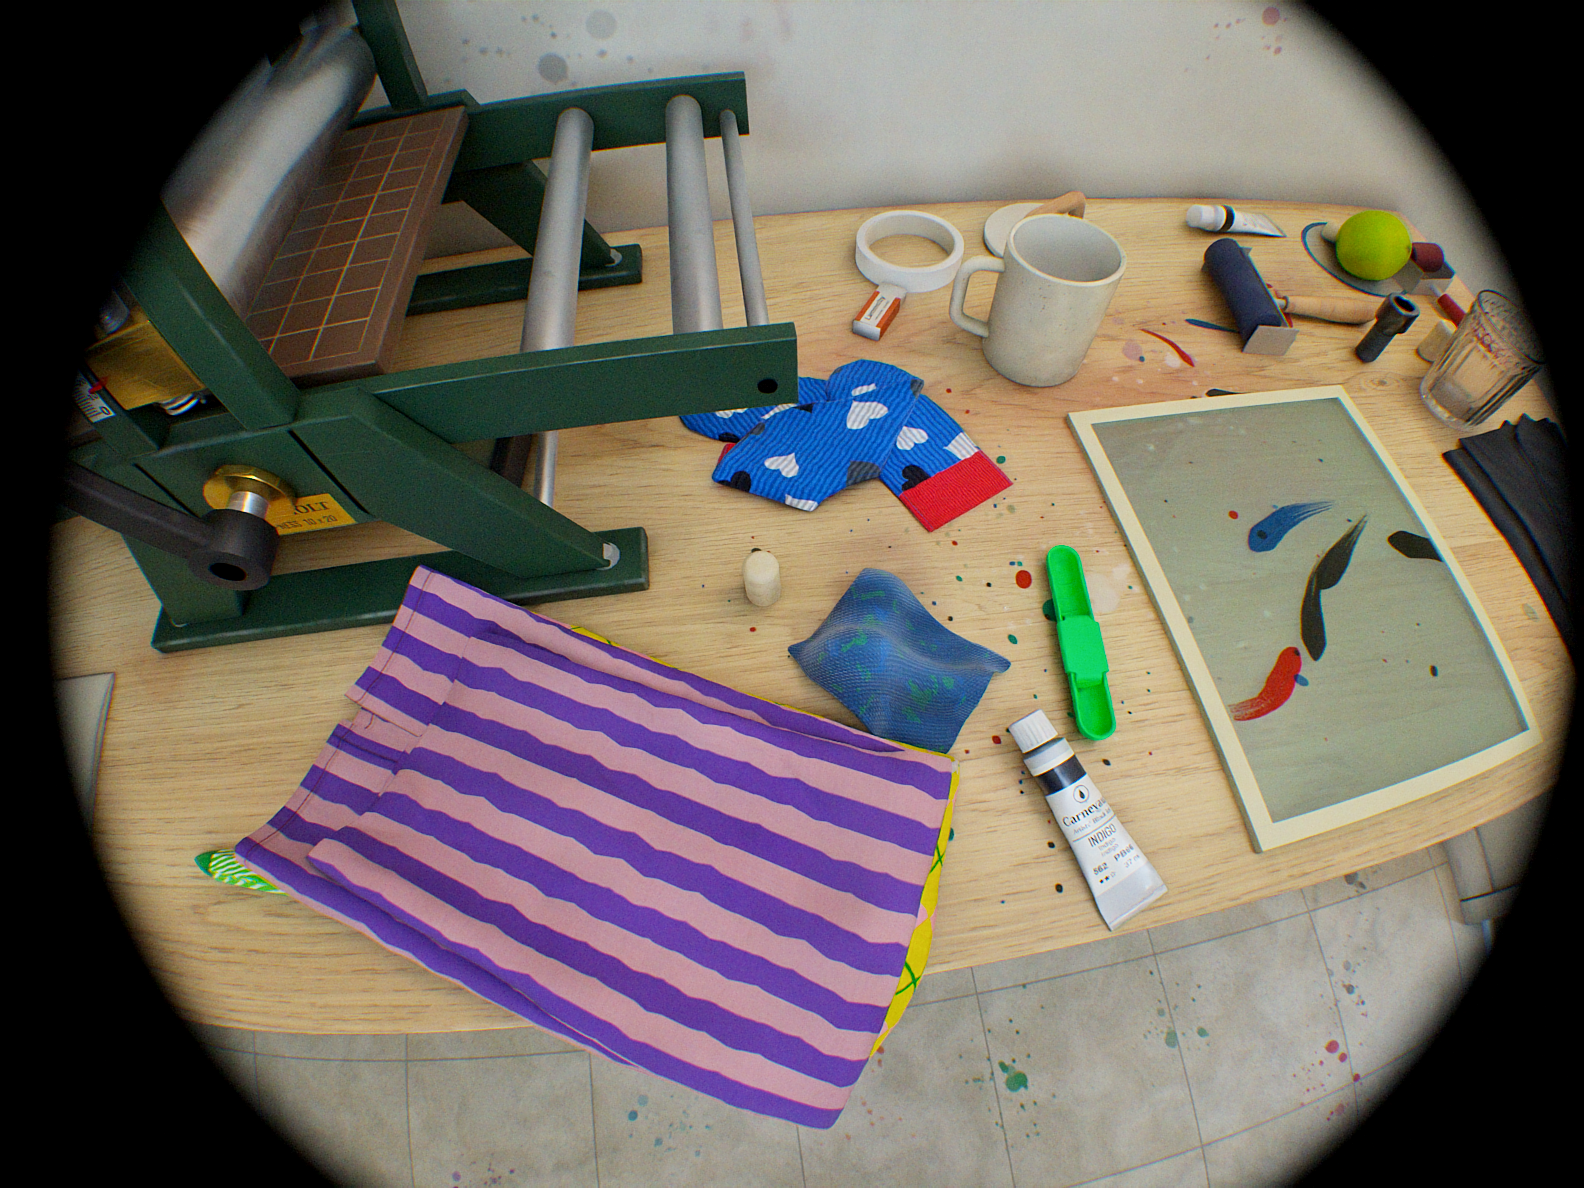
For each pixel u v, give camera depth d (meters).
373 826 0.318
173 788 0.347
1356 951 1.005
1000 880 0.333
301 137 0.291
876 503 0.444
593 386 0.300
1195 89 0.531
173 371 0.227
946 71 0.506
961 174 0.591
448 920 0.289
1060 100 0.535
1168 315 0.539
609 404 0.311
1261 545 0.422
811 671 0.367
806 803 0.322
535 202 0.484
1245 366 0.511
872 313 0.516
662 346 0.291
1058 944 0.318
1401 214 0.648
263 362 0.245
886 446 0.445
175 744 0.361
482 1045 0.956
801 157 0.558
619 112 0.427
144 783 0.348
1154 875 0.329
